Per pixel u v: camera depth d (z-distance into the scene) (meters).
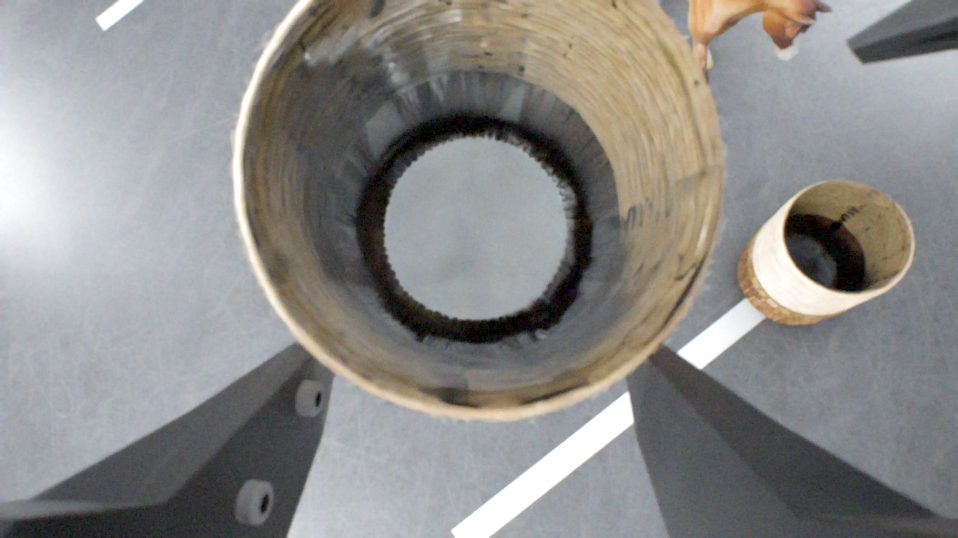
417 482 0.464
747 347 0.453
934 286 0.444
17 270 0.562
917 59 0.487
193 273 0.535
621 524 0.436
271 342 0.508
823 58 0.499
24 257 0.564
